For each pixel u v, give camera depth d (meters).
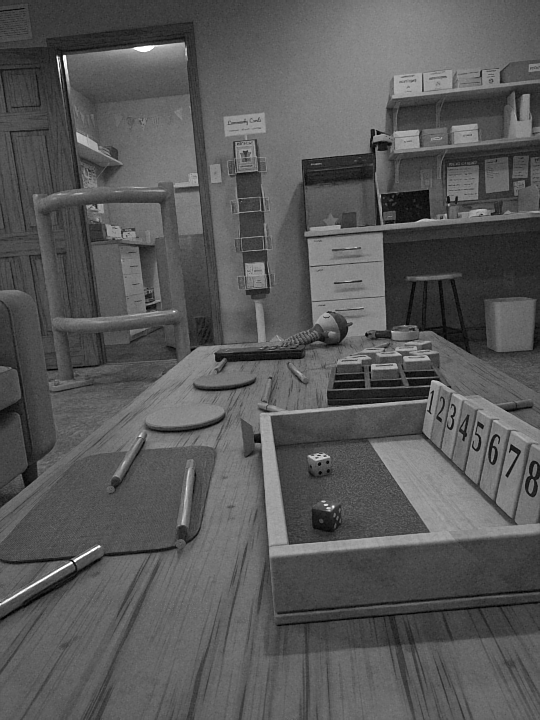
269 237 3.271
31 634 0.297
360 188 3.452
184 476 0.476
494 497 0.382
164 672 0.261
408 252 3.544
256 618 0.295
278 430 0.538
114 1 3.402
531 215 2.835
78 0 3.416
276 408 0.674
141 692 0.250
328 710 0.232
